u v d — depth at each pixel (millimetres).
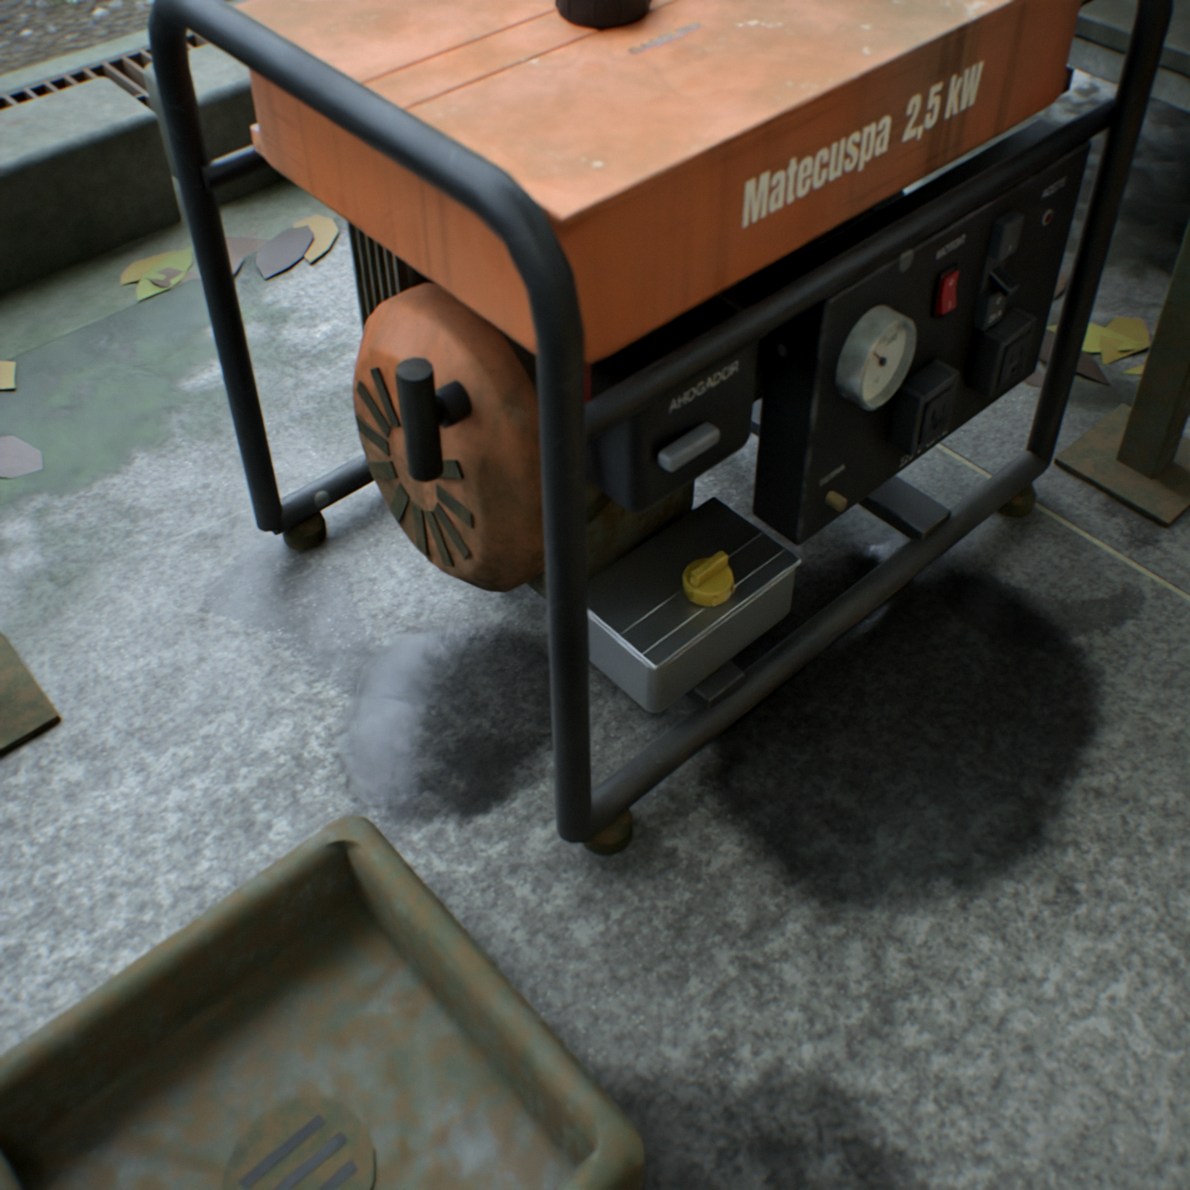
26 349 1357
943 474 1200
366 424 936
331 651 1051
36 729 990
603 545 967
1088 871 900
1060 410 1118
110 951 863
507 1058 760
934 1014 827
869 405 879
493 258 714
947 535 1083
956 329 957
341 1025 812
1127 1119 779
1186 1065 802
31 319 1397
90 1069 767
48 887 898
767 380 893
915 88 807
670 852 914
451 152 638
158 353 1346
